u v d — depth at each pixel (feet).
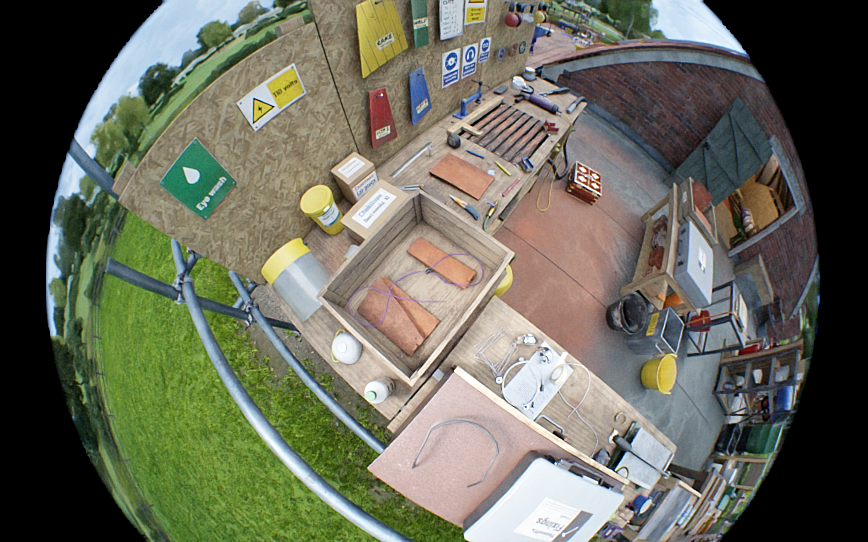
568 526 0.901
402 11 1.513
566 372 2.153
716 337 4.691
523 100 4.143
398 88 2.563
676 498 1.271
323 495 1.176
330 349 2.677
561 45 12.078
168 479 7.193
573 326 5.245
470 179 3.303
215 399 11.658
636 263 5.715
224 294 14.023
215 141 1.230
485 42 2.843
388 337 2.628
